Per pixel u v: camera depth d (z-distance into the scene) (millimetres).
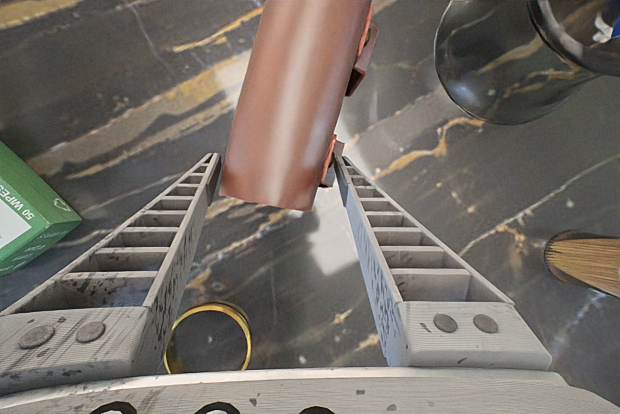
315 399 61
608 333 340
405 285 94
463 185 332
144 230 104
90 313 77
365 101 327
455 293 96
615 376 340
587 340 339
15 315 77
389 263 103
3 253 270
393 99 328
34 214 272
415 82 329
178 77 318
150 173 317
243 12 320
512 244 335
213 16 319
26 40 312
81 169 314
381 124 328
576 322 338
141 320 76
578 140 337
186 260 107
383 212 119
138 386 69
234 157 144
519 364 76
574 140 337
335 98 148
